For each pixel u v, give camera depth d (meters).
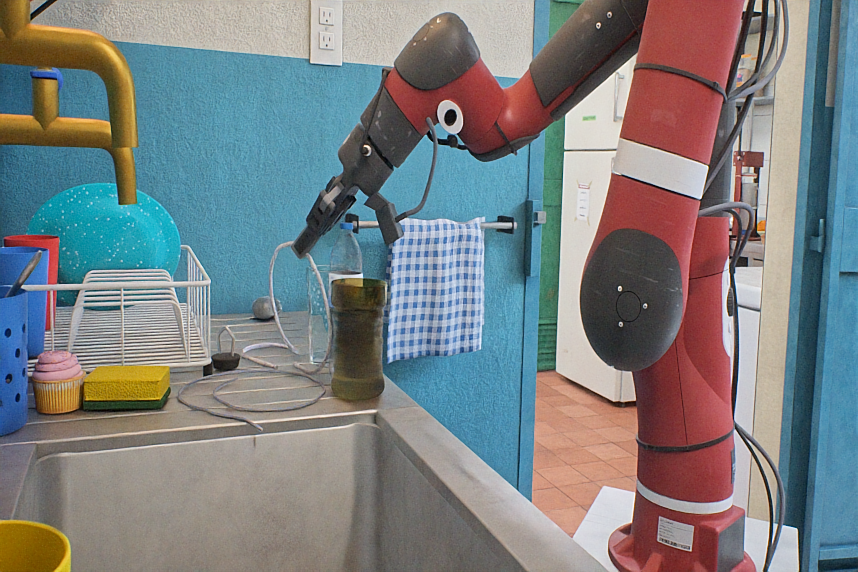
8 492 0.705
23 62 0.493
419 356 1.672
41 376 0.907
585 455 3.922
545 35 1.785
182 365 1.048
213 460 0.905
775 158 2.273
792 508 2.257
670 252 0.847
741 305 2.657
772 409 2.297
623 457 3.920
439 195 1.722
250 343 1.306
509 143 1.098
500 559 0.651
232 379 1.066
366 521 0.980
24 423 0.872
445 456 0.834
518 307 1.830
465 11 1.704
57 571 0.310
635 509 1.096
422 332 1.666
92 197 1.300
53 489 0.833
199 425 0.899
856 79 2.105
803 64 2.174
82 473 0.849
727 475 1.034
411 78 1.025
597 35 1.027
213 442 0.903
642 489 1.075
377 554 0.973
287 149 1.579
